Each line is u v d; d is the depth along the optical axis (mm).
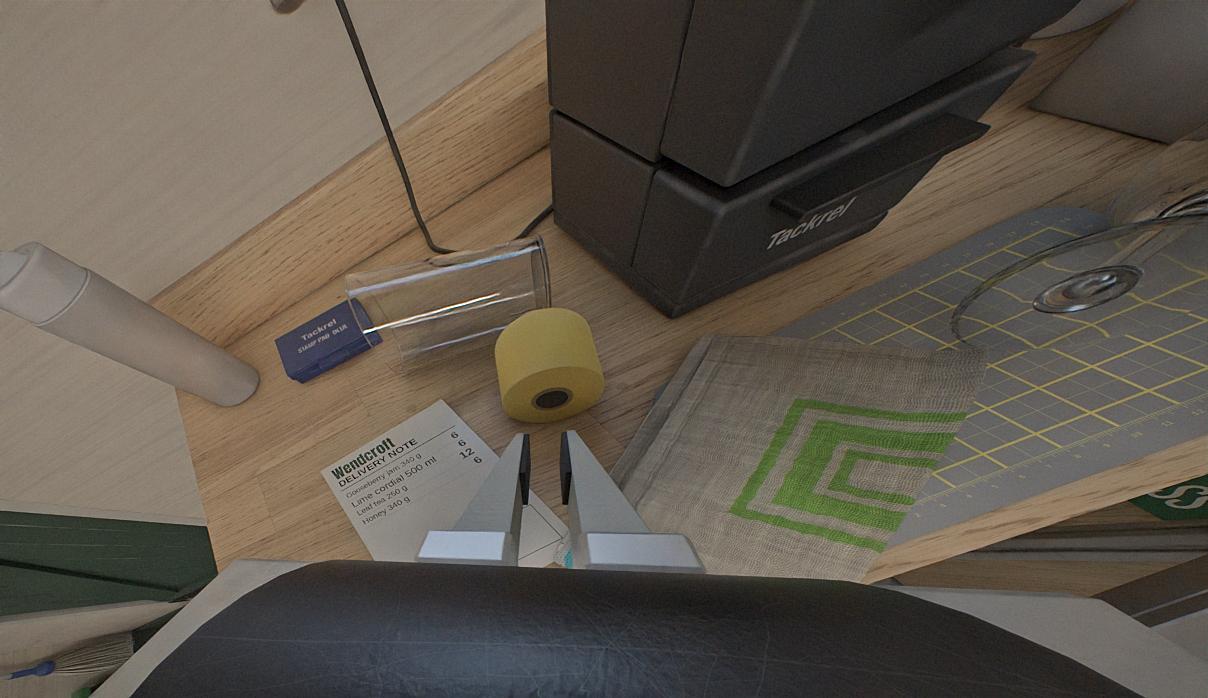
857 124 136
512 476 84
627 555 52
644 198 176
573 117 187
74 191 238
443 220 321
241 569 51
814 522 156
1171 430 135
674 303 203
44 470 458
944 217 186
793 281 201
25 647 1109
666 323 219
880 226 195
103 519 639
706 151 136
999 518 144
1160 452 136
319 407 298
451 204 323
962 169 191
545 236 274
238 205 277
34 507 515
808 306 194
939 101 129
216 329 351
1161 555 271
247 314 348
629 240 204
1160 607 209
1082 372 148
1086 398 145
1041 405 149
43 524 588
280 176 270
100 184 239
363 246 328
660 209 171
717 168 136
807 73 107
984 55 120
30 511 520
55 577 751
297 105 239
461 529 68
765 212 153
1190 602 201
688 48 121
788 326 192
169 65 205
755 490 168
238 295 328
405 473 245
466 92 254
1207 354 138
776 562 158
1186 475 132
